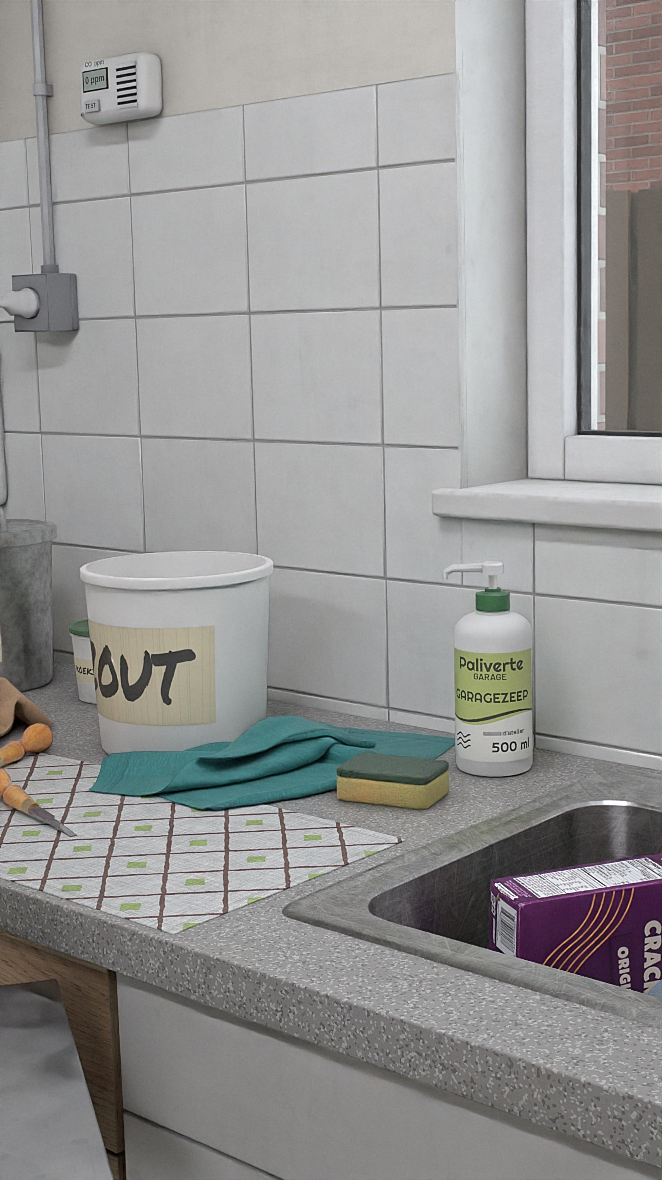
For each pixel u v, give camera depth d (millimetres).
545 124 1761
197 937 1196
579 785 1550
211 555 1817
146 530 2096
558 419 1803
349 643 1890
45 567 2043
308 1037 1105
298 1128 1183
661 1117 922
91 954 1252
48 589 2056
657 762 1636
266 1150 1209
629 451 1749
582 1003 1060
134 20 1981
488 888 1393
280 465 1923
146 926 1220
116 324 2079
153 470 2071
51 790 1589
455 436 1746
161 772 1617
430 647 1810
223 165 1917
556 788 1555
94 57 2037
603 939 1306
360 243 1796
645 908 1315
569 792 1531
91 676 1951
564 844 1483
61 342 2156
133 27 1984
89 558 2179
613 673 1655
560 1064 975
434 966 1130
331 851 1382
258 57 1857
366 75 1758
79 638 1947
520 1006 1060
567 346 1792
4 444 2267
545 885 1315
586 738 1688
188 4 1918
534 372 1816
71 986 1378
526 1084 984
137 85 1938
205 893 1286
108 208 2059
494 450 1793
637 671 1636
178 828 1457
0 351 2244
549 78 1750
